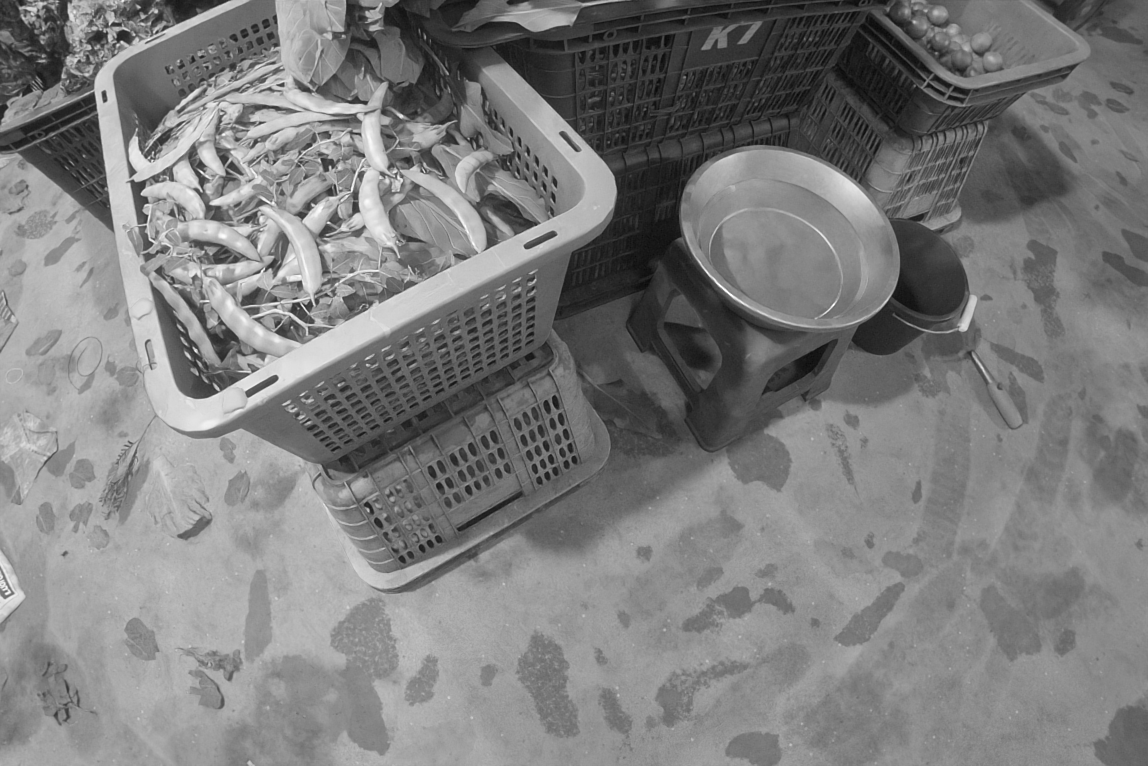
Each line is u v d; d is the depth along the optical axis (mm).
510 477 869
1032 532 957
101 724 807
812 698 850
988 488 998
